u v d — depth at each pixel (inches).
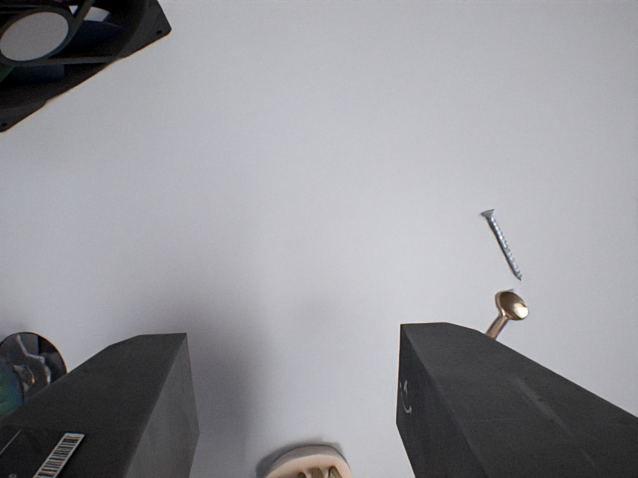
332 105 10.34
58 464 2.13
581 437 2.30
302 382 10.03
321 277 10.16
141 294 9.92
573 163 10.62
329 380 10.07
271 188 10.18
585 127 10.69
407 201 10.34
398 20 10.53
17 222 9.82
